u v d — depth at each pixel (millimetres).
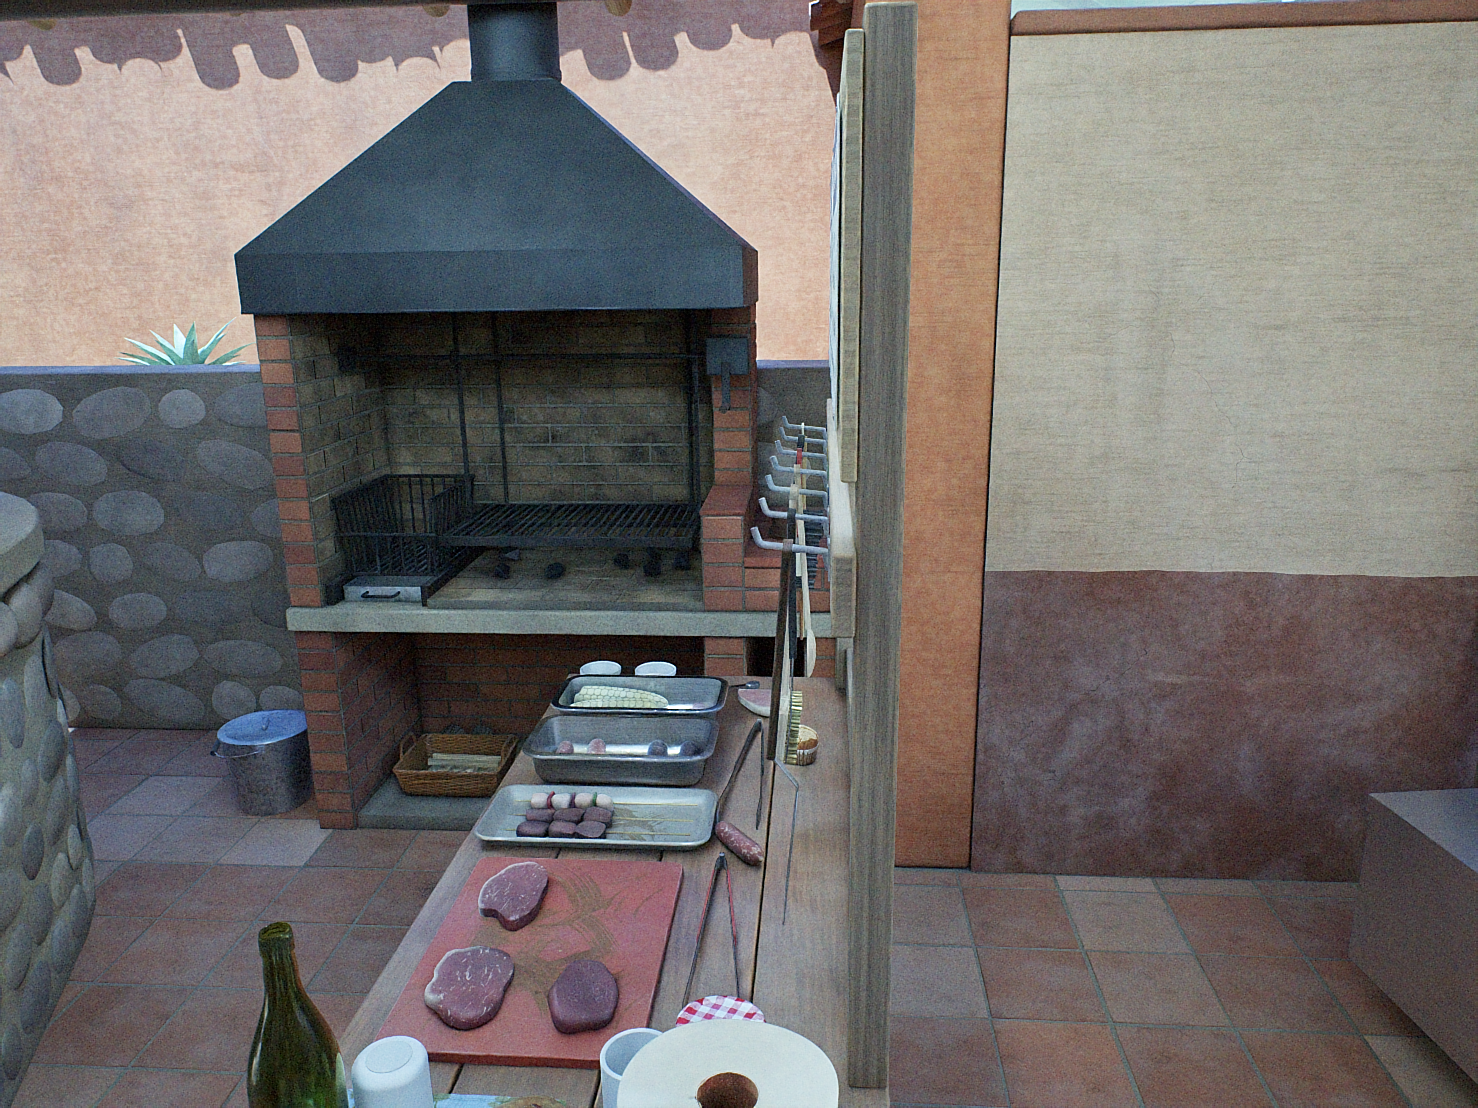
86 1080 2353
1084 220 2626
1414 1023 2469
